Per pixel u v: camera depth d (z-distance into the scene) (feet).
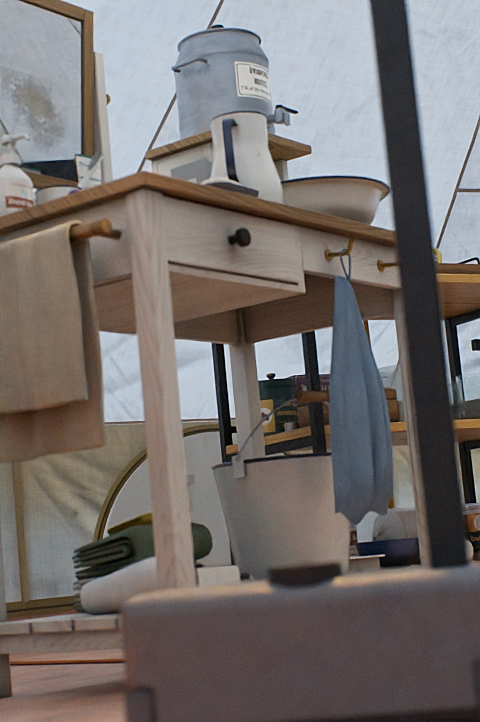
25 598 11.619
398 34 4.551
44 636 6.967
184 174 8.631
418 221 4.470
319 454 8.017
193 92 8.861
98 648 6.735
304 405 9.637
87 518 12.035
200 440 12.622
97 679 7.782
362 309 8.727
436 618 4.008
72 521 11.961
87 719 5.761
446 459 4.371
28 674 8.647
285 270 7.496
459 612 4.002
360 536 13.374
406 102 4.521
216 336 9.093
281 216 7.461
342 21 10.236
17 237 7.222
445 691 3.981
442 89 11.087
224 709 4.053
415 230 4.468
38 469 11.874
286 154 9.119
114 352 11.634
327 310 8.891
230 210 7.230
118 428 12.296
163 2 9.397
